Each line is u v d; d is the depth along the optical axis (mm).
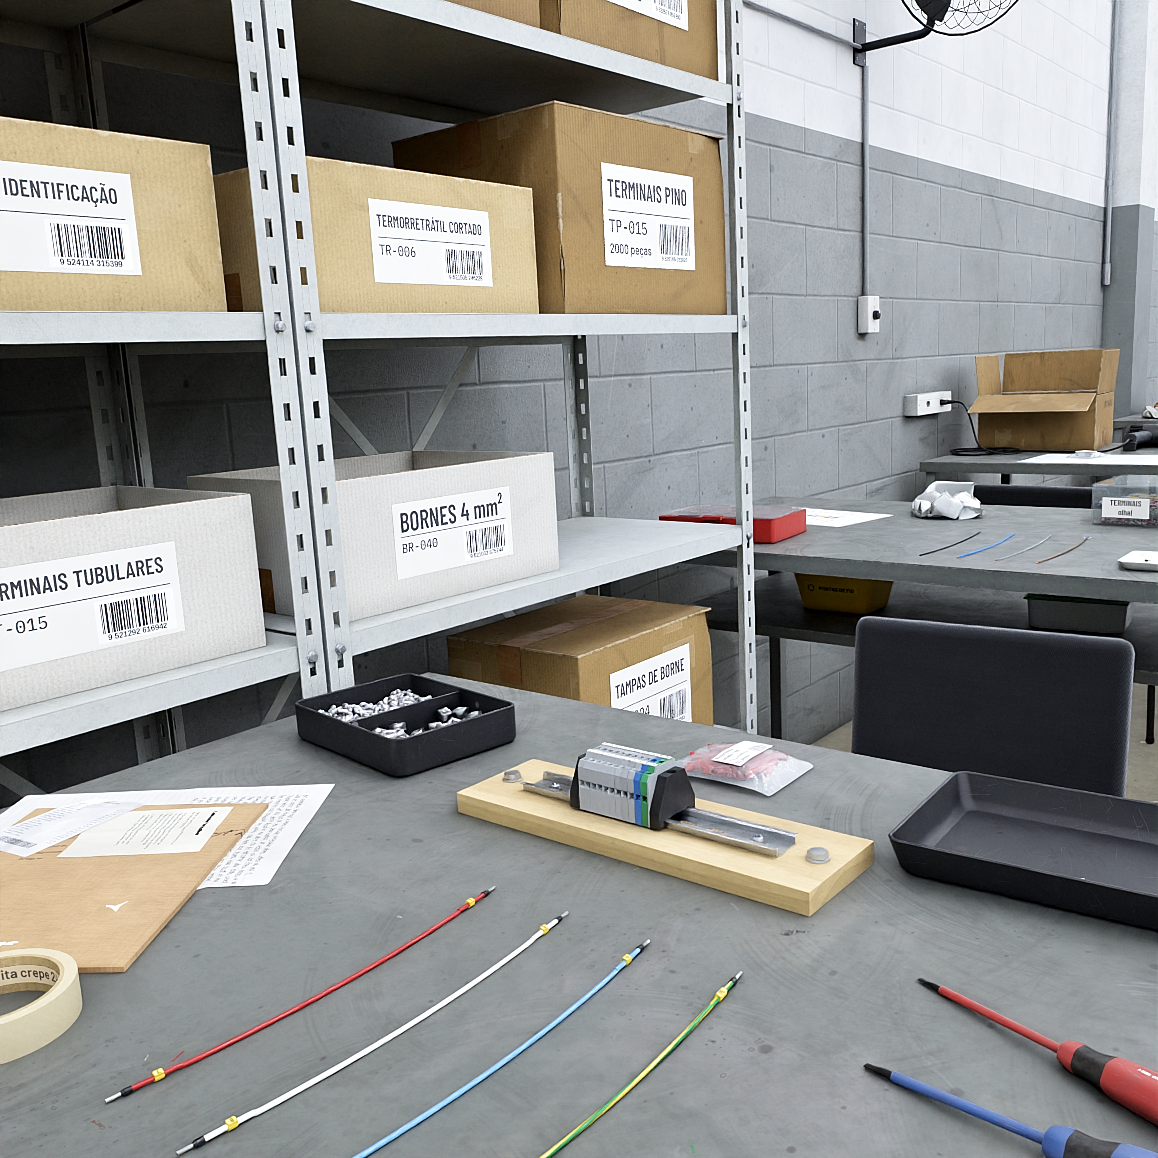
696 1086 591
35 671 1124
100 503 1479
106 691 1159
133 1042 657
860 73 3479
